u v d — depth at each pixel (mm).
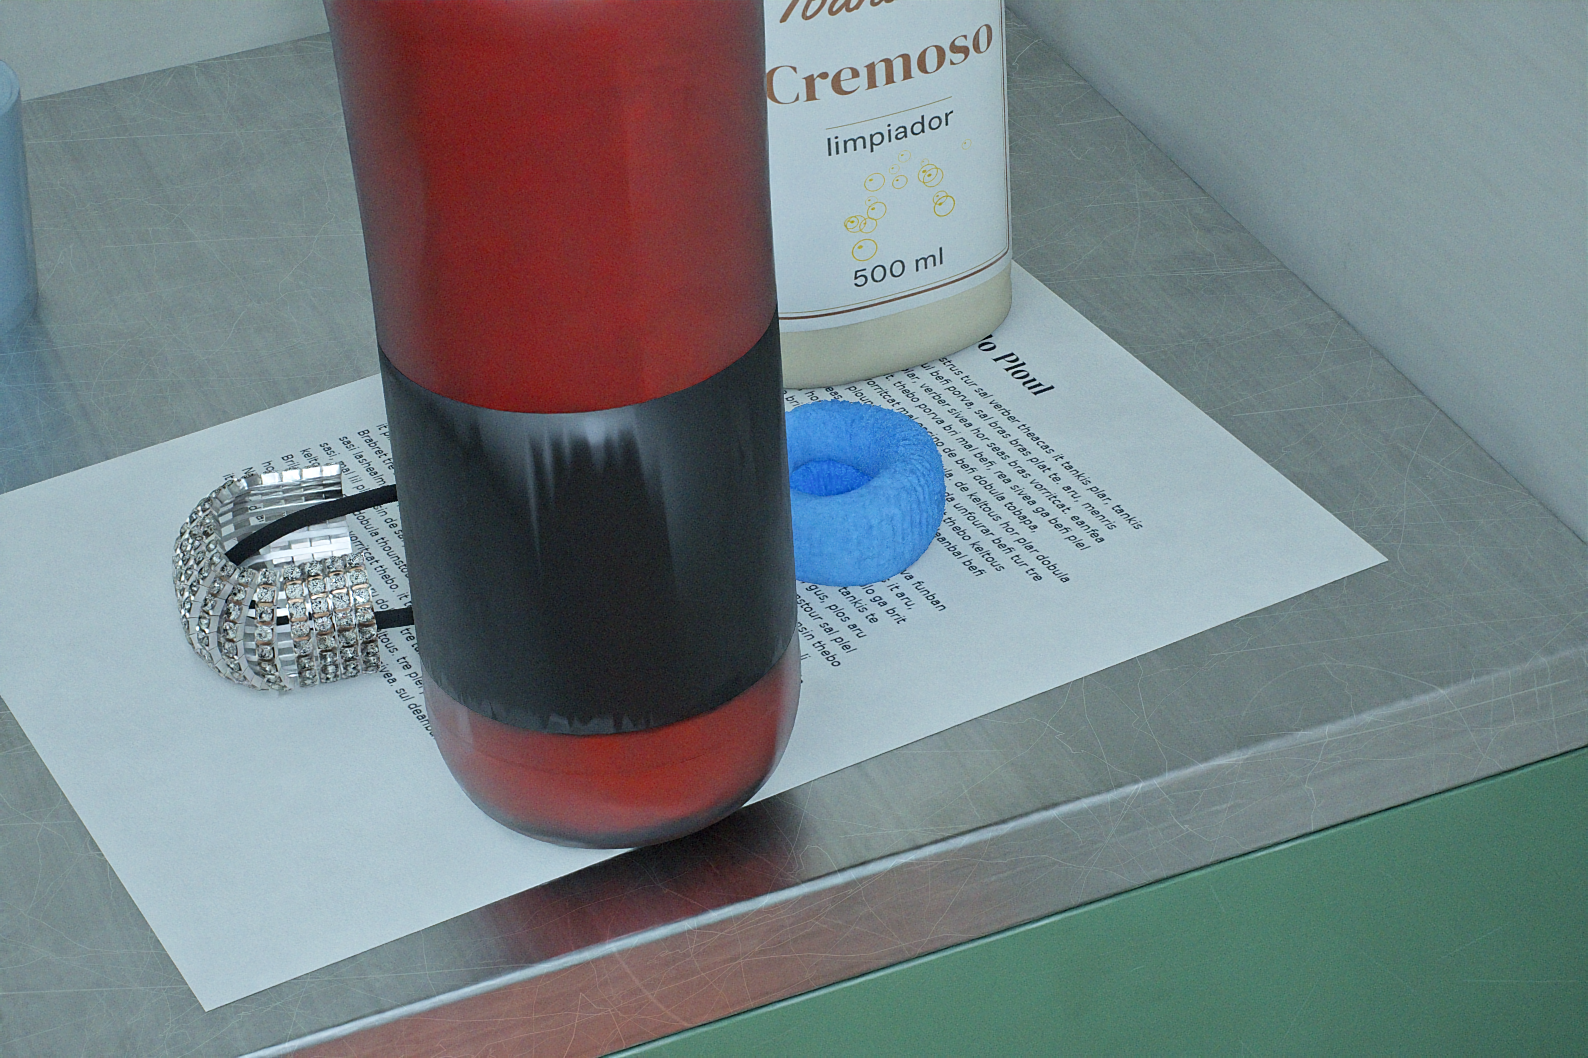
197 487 939
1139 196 1037
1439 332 966
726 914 795
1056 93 1090
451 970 783
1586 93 868
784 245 933
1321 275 1022
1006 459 931
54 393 981
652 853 811
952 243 949
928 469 891
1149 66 1091
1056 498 916
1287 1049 885
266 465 946
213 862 816
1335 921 869
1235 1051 878
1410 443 928
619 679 775
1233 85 1042
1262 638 865
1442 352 968
